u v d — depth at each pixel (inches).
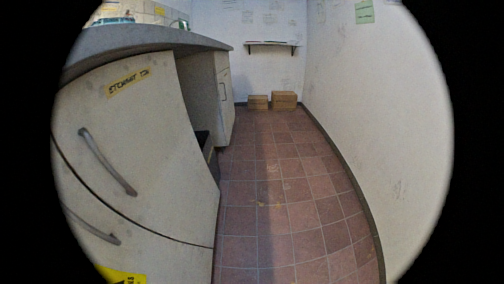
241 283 13.32
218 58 27.31
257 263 17.35
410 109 9.45
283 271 15.24
